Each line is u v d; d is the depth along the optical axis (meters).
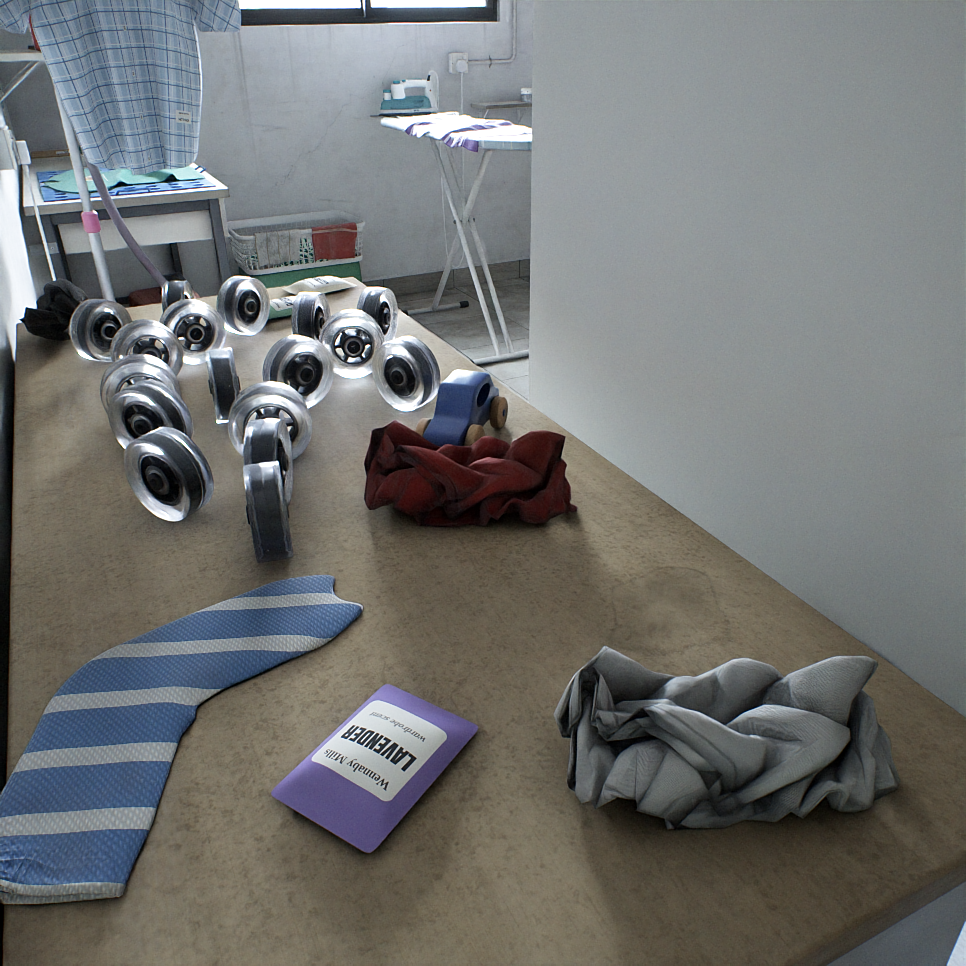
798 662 0.530
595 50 0.788
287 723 0.491
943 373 0.543
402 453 0.672
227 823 0.429
